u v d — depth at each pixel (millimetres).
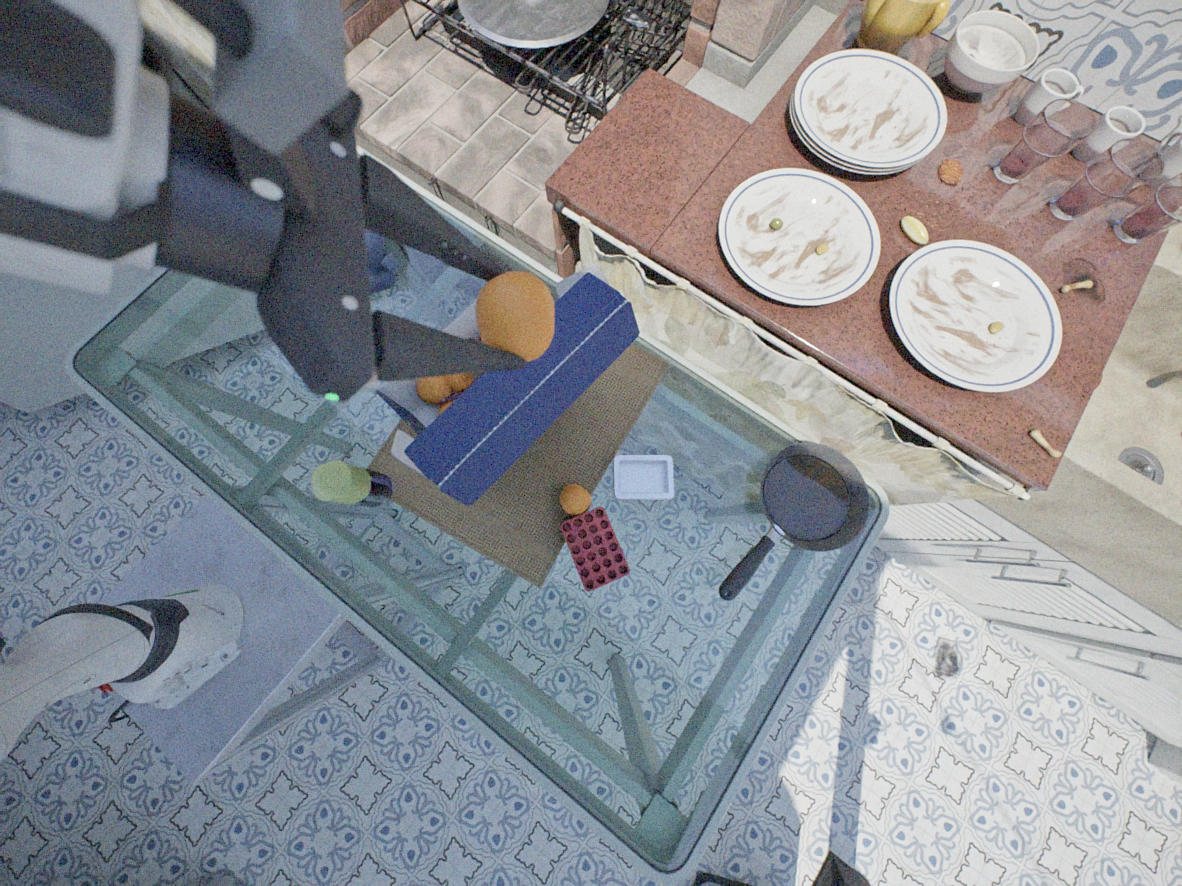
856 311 614
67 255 111
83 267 116
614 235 669
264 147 116
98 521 1486
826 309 615
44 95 85
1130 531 689
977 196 662
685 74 775
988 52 705
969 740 1327
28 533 1476
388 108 908
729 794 625
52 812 1279
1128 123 641
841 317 612
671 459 723
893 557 1390
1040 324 589
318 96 106
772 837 1266
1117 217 653
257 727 808
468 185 861
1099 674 1192
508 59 908
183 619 646
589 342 433
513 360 249
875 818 1278
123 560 1454
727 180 669
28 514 1491
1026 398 583
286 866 1248
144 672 603
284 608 743
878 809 1283
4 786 1295
